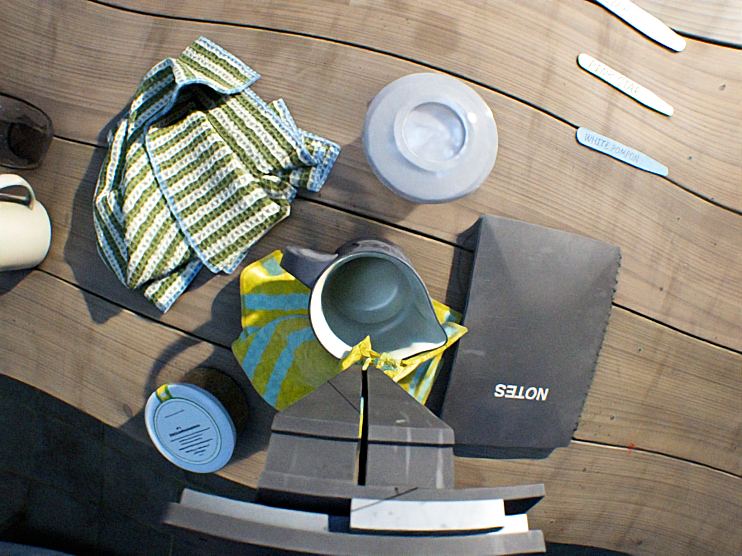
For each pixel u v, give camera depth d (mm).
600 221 324
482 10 300
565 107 311
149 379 351
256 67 311
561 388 333
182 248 311
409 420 114
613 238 326
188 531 78
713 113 306
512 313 324
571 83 307
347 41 308
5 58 310
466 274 333
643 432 353
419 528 82
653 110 307
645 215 322
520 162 319
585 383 332
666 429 353
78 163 324
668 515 368
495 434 339
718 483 361
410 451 104
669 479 361
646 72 302
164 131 299
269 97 315
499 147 318
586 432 352
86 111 316
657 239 325
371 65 310
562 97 310
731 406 348
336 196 326
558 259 318
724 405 348
